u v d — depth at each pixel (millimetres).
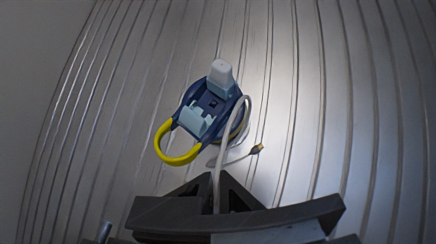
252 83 301
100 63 495
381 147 162
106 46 513
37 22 477
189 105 183
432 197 92
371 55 215
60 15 541
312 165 209
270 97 278
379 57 203
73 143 427
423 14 166
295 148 231
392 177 137
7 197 395
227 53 344
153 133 345
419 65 157
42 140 490
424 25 163
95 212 325
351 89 219
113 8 580
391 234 108
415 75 163
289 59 285
